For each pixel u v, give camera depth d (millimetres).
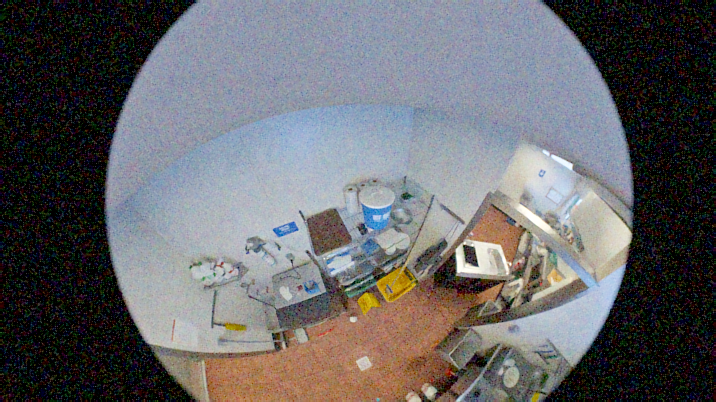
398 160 1295
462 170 840
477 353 813
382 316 1603
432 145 1008
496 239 2504
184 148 177
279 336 1171
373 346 1227
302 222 1122
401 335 1338
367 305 1412
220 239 706
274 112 390
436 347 1075
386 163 1239
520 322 421
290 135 690
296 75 96
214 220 617
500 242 2408
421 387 643
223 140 454
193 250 544
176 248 407
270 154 682
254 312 1109
